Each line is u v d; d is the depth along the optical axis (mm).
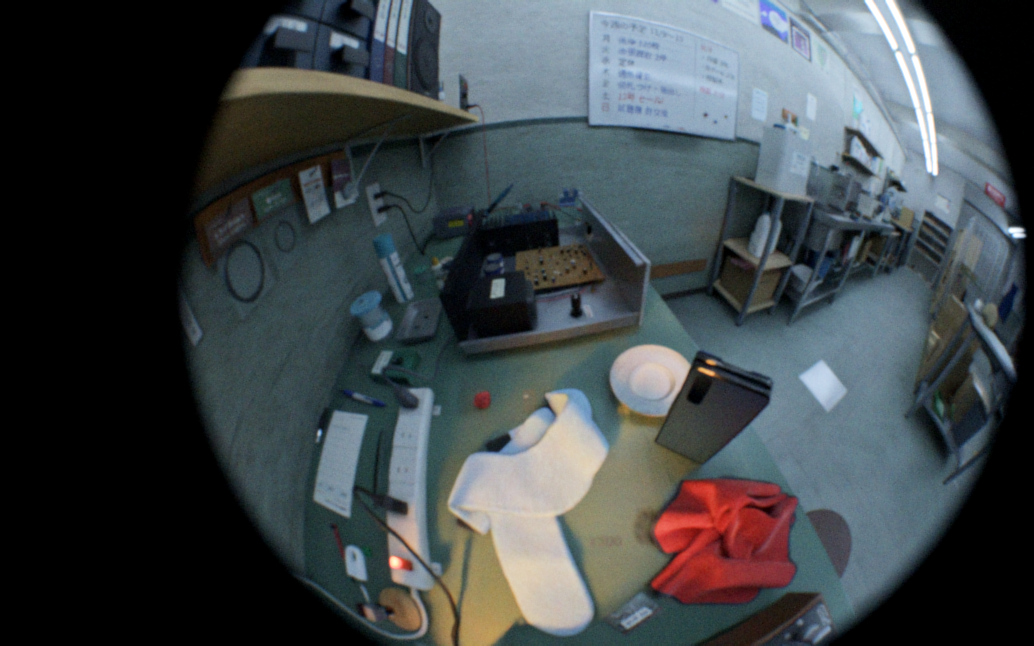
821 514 252
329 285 294
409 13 155
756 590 71
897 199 1830
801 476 625
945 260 1392
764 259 1198
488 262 474
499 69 726
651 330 424
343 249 346
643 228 1368
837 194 1228
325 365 245
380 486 151
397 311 441
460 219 752
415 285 529
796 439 789
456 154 882
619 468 231
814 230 1152
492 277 400
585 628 63
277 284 147
